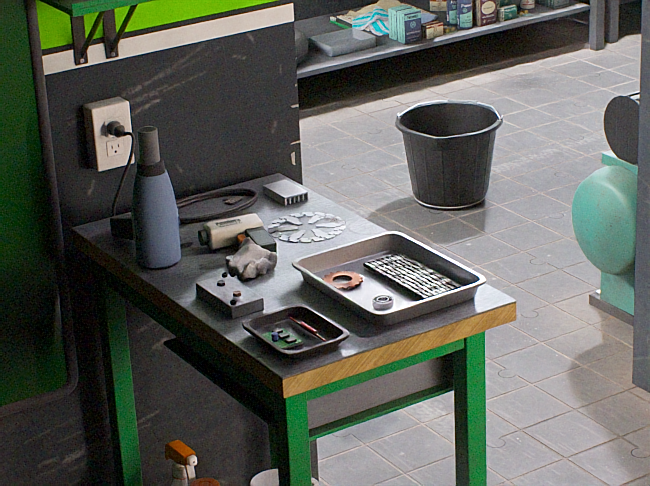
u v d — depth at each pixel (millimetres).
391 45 6492
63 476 3357
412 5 6984
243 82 3298
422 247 2952
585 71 6686
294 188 3264
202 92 3257
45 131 3063
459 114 5587
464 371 2847
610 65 6741
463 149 5337
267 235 3031
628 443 4088
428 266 2940
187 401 3461
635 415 4209
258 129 3350
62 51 3076
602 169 4519
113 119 3125
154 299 2935
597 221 4478
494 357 4523
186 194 3308
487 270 5029
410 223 5377
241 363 2707
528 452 4071
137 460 3335
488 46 7042
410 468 4029
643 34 3998
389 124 6231
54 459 3334
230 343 2723
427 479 3980
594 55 6868
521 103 6377
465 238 5250
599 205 4466
